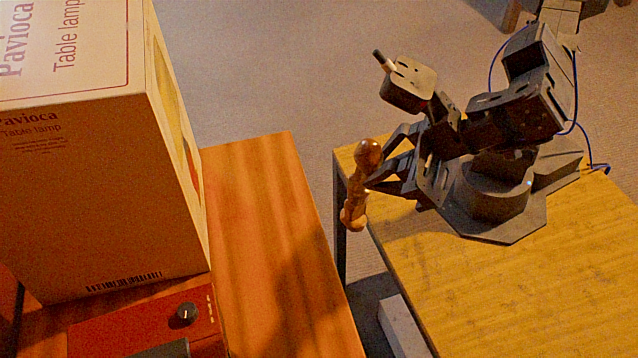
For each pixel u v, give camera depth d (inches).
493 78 94.85
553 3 26.31
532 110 19.87
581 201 40.84
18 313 37.49
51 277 34.13
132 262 34.73
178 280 37.01
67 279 34.63
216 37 106.04
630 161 81.42
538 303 35.68
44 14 29.16
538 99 19.53
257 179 42.64
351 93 94.02
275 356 33.30
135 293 36.54
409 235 39.37
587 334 34.33
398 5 110.68
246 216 40.30
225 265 37.61
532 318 35.03
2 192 28.05
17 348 34.61
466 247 38.55
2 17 29.00
